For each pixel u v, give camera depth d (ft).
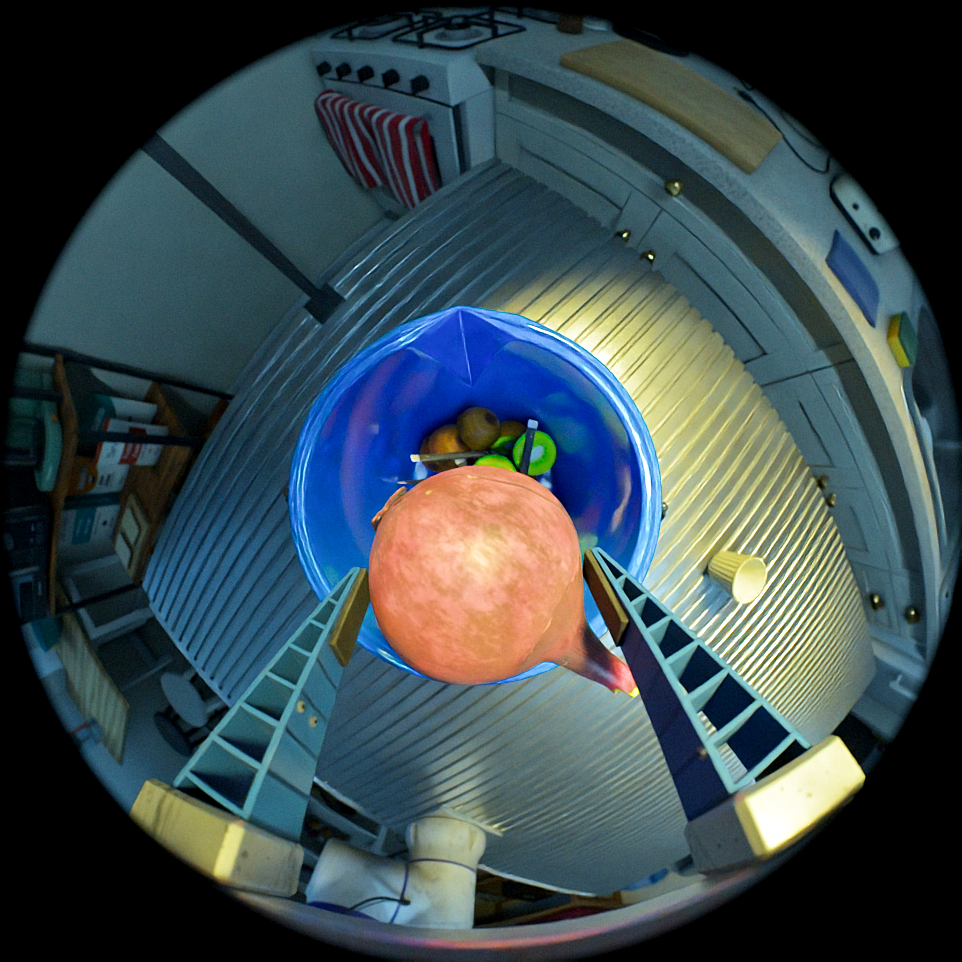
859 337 0.806
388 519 0.293
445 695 1.622
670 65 0.641
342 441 0.810
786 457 1.492
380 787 1.741
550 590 0.249
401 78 1.023
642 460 0.664
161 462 2.332
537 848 1.707
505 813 1.681
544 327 0.650
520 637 0.236
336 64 0.969
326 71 1.018
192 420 3.376
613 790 1.641
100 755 1.841
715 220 1.169
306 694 0.175
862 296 0.741
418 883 1.057
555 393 0.876
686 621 1.552
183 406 3.076
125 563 2.312
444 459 1.205
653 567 1.546
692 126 0.722
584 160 1.394
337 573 0.765
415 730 1.646
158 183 1.022
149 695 3.634
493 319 0.661
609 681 0.281
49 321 0.895
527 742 1.627
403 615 0.237
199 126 0.889
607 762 1.642
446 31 0.751
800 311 1.155
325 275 3.581
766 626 1.536
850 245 0.717
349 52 0.835
